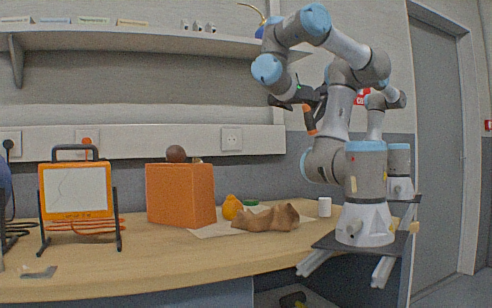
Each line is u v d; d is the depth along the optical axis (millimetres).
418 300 1989
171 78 1163
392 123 1694
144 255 632
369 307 994
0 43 805
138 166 1113
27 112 933
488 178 2302
